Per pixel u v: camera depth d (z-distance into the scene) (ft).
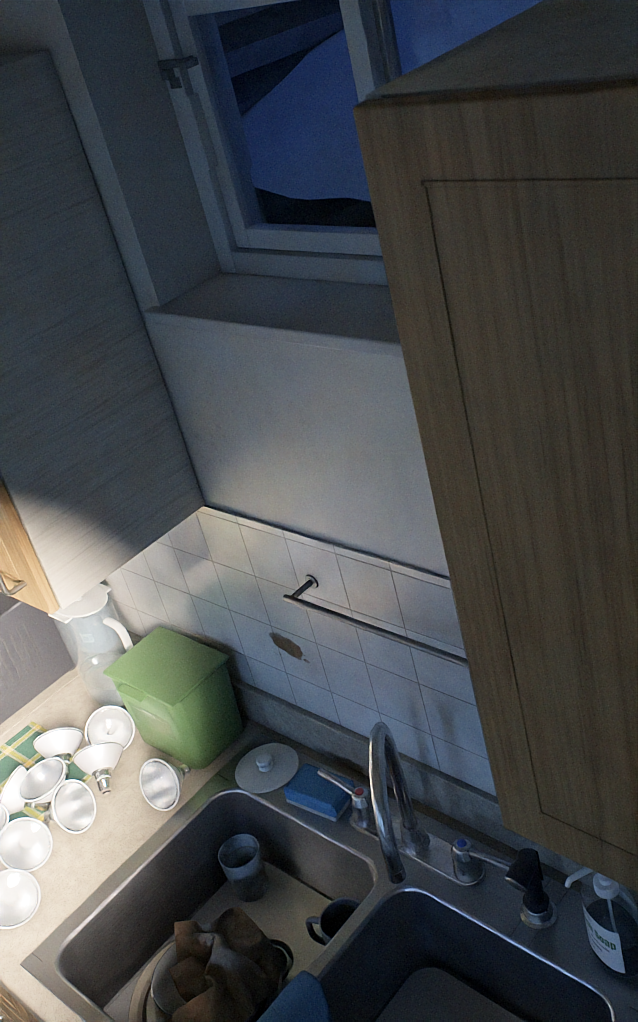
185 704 6.351
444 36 5.786
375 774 4.843
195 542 6.224
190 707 6.389
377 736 5.002
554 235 2.248
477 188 2.312
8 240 4.782
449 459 2.819
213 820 6.443
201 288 5.329
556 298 2.327
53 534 5.254
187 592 6.631
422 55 5.721
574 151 2.120
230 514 5.798
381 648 5.509
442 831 5.790
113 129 4.870
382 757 4.907
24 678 7.443
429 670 5.325
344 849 5.871
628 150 2.047
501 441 2.659
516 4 5.795
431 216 2.433
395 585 5.133
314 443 5.005
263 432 5.231
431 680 5.361
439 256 2.479
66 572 5.355
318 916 6.249
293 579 5.722
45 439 5.114
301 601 5.443
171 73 4.940
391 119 2.368
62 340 5.076
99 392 5.284
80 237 5.041
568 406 2.462
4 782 6.965
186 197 5.235
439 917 5.535
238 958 5.698
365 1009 5.585
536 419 2.546
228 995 5.675
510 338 2.468
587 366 2.368
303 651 6.062
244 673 6.701
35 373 5.006
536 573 2.832
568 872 5.378
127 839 6.304
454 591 3.103
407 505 4.793
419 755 5.821
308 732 6.451
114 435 5.401
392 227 2.527
